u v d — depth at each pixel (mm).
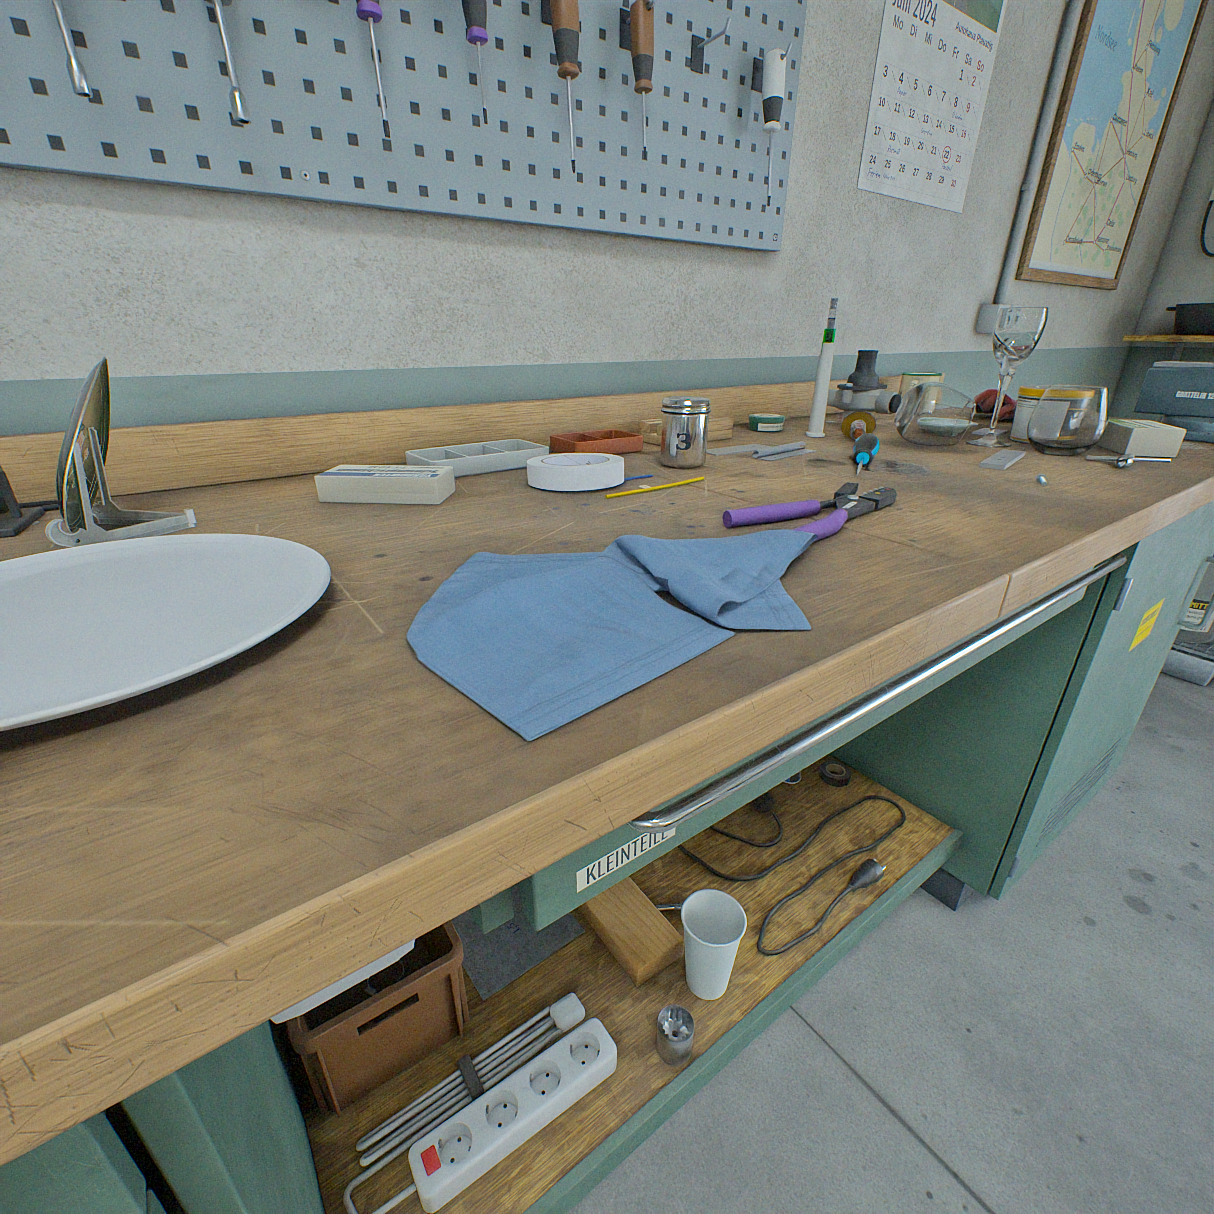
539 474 679
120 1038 168
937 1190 821
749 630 368
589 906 957
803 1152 859
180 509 612
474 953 923
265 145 629
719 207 984
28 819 224
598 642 344
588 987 878
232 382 703
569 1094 727
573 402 948
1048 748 991
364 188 692
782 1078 944
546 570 451
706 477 754
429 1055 794
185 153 596
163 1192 324
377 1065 742
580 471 664
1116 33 1523
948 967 1110
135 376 651
